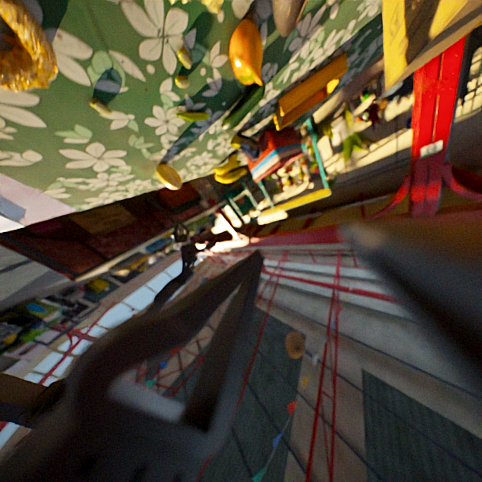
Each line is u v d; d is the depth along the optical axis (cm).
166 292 32.7
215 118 36.4
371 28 38.4
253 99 33.8
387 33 25.9
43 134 19.2
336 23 30.0
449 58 135.2
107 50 15.5
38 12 11.6
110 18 13.7
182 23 16.9
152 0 14.2
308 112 74.3
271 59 29.2
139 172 39.4
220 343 5.2
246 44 20.9
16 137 18.0
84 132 21.9
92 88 17.7
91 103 18.6
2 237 99.0
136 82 19.7
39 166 22.8
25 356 763.3
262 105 43.2
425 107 161.0
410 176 213.2
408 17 18.8
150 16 15.0
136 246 155.1
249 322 5.9
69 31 13.2
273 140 63.6
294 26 18.9
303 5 16.8
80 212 131.4
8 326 340.2
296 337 291.9
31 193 26.7
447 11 13.2
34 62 13.0
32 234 122.4
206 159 56.6
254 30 20.4
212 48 21.2
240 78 25.2
